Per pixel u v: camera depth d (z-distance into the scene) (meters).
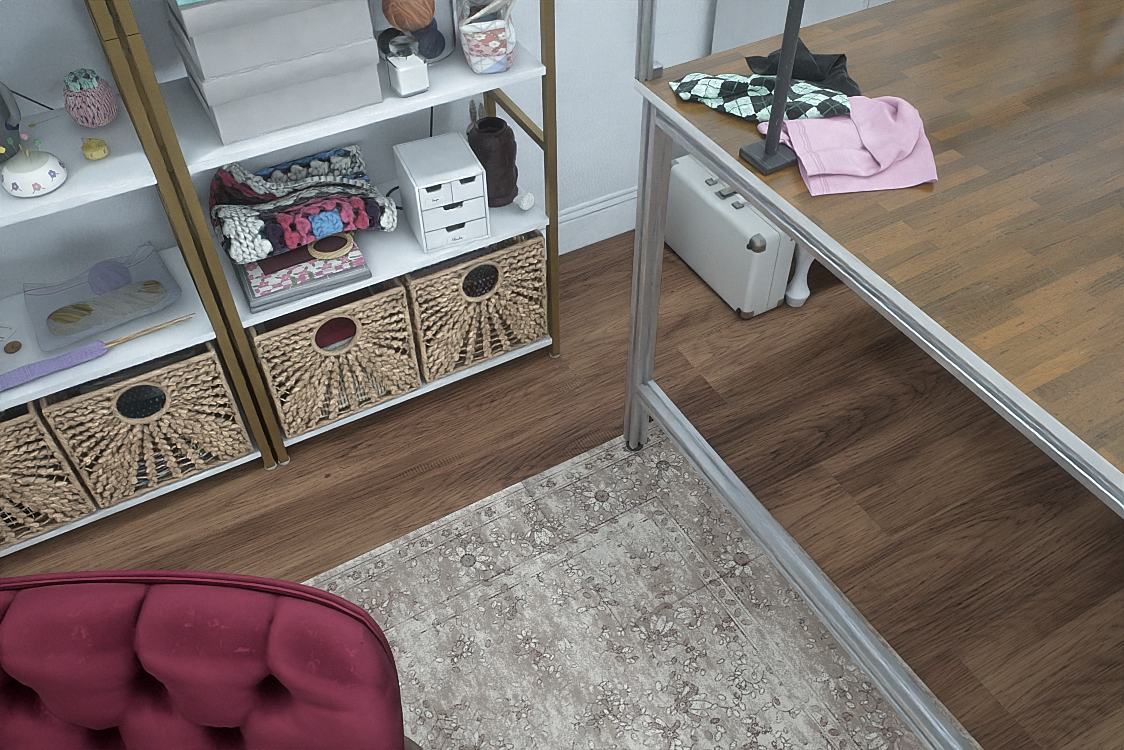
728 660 1.685
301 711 0.834
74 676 0.813
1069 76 1.412
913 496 1.938
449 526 1.894
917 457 2.009
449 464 2.012
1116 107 1.349
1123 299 1.063
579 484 1.965
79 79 1.511
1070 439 0.933
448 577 1.811
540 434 2.068
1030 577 1.802
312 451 2.042
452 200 1.806
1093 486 0.941
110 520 1.922
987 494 1.939
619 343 2.264
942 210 1.184
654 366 2.209
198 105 1.614
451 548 1.857
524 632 1.728
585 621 1.742
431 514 1.922
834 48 1.482
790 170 1.249
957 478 1.969
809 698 1.633
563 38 2.090
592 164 2.372
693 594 1.779
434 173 1.777
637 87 1.429
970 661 1.684
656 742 1.583
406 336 1.954
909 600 1.771
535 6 2.005
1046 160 1.258
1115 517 1.895
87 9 1.531
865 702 1.627
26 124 1.578
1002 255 1.120
